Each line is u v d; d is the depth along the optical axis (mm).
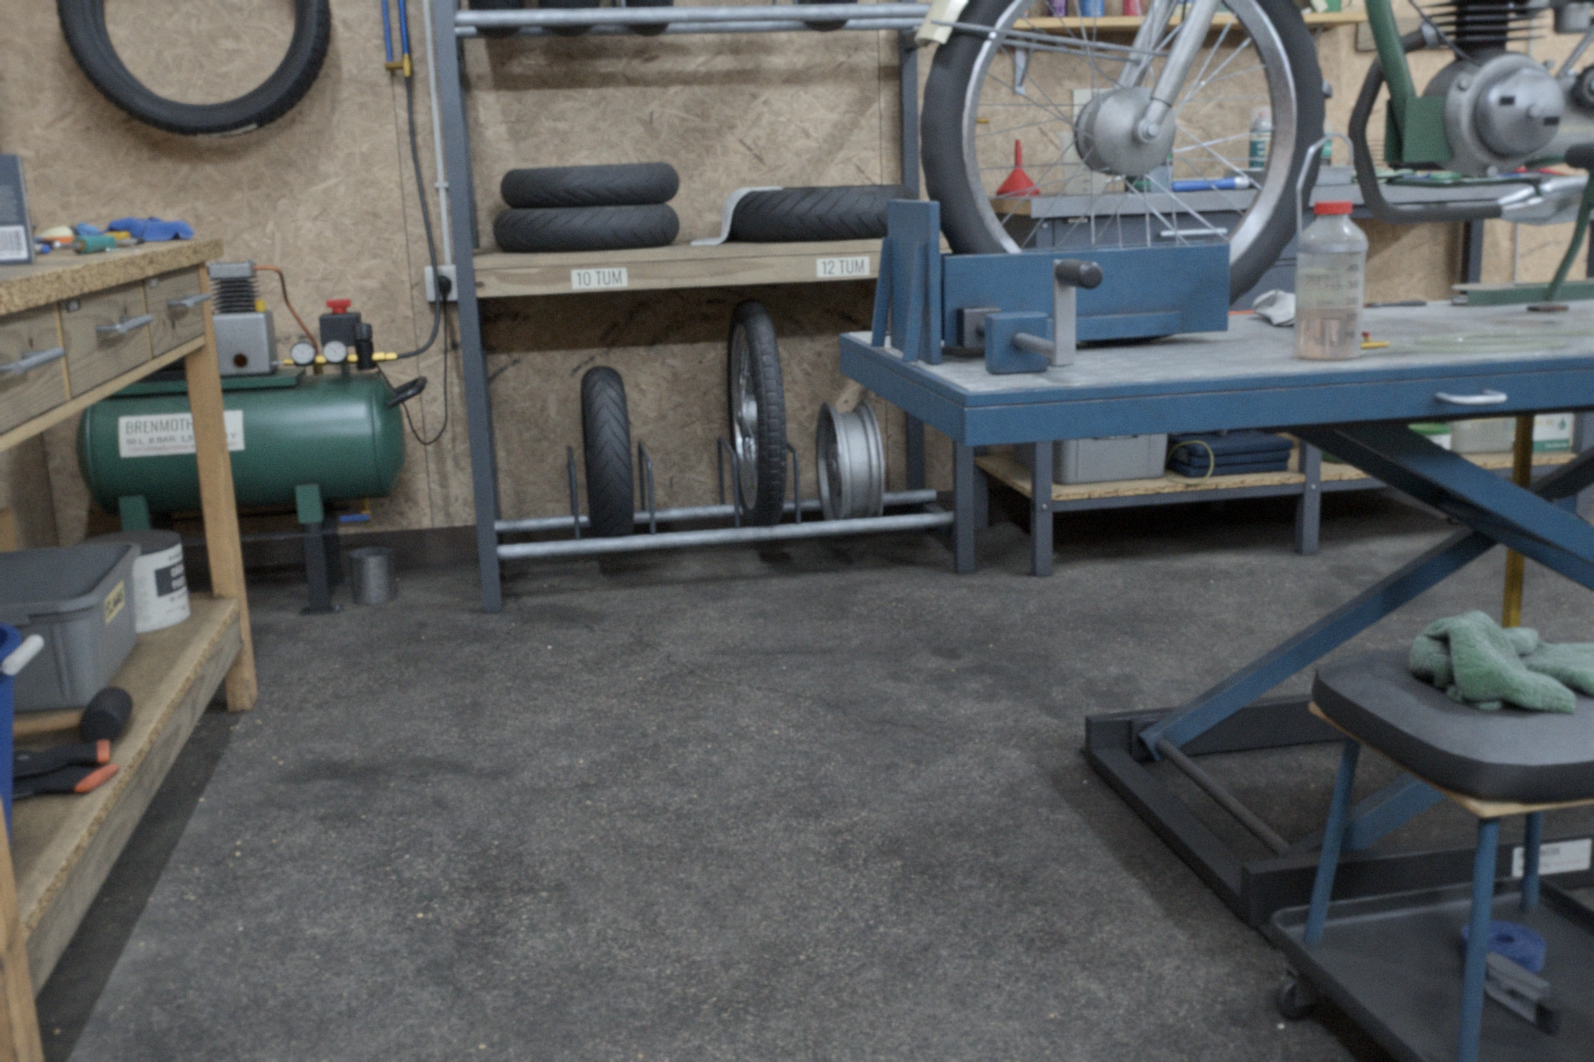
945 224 1970
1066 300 1639
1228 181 3533
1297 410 1761
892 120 3929
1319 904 1718
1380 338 2028
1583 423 3822
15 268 1844
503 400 3908
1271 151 2043
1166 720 2463
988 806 2362
